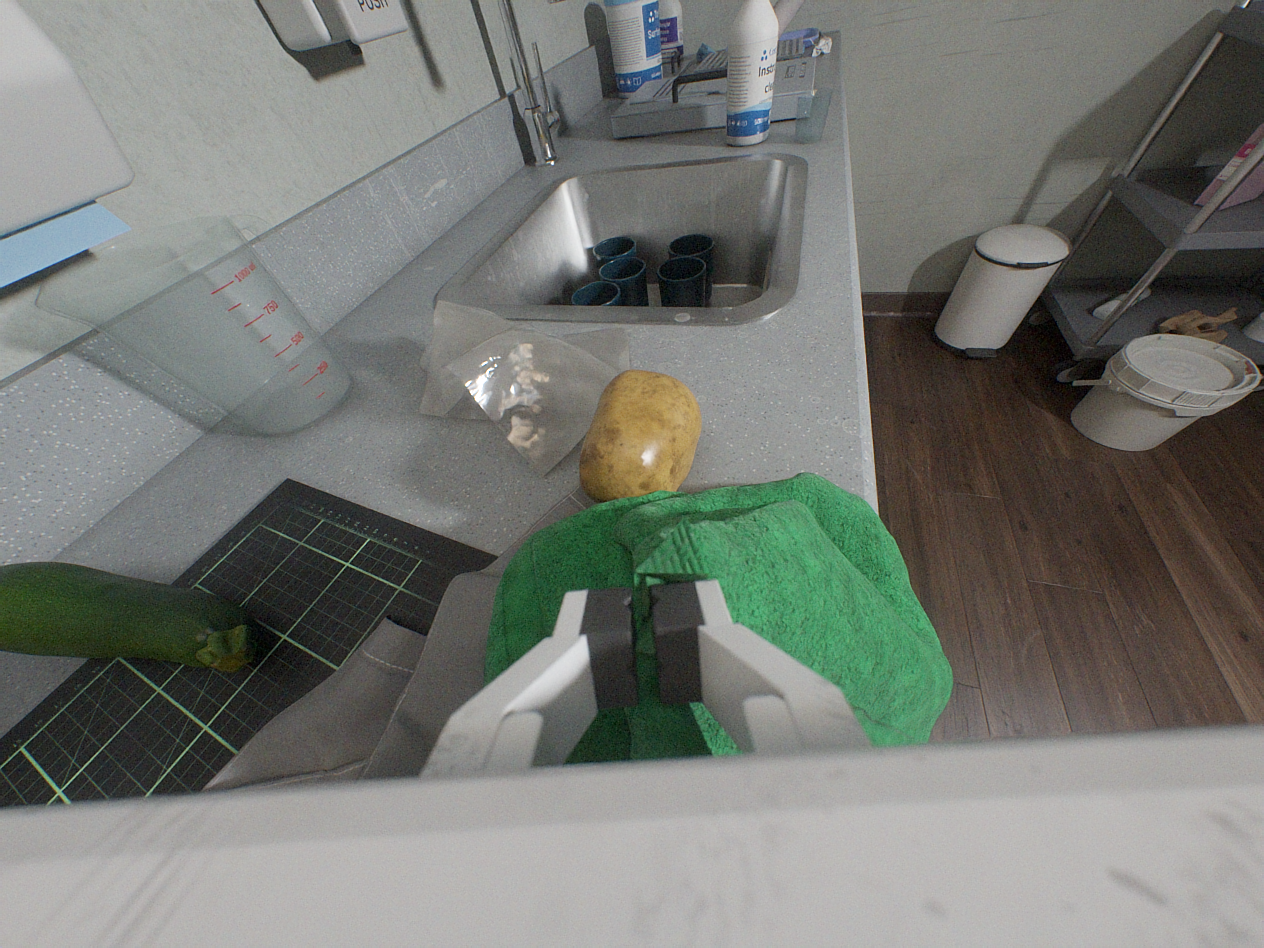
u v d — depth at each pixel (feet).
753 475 0.884
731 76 2.043
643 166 2.249
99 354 1.076
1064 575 3.366
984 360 4.973
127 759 0.702
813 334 1.149
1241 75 3.492
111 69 1.078
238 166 1.343
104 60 1.066
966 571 3.496
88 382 1.064
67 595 0.754
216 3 1.249
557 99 2.912
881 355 5.297
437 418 1.168
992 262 4.315
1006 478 3.973
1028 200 4.461
